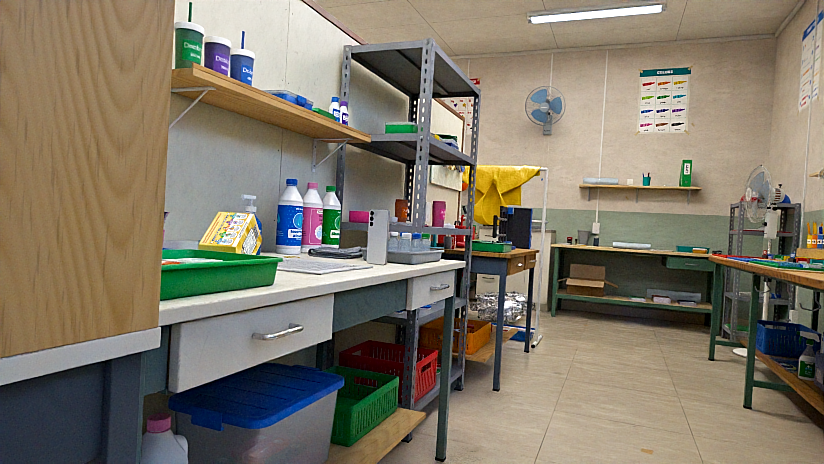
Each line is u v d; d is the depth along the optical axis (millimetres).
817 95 4025
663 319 5602
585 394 2827
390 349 2496
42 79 423
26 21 410
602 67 5861
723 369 3569
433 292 1652
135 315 519
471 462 1924
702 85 5489
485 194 4132
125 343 511
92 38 461
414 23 5527
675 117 5581
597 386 2990
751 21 4987
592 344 4136
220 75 1296
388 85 2675
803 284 1882
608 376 3218
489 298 4852
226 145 1612
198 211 1522
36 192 424
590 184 5731
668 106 5607
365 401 1696
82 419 497
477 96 2774
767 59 5275
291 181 1755
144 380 662
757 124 5302
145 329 532
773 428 2471
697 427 2425
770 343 3312
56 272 443
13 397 438
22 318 420
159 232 540
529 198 6152
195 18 1468
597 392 2876
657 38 5546
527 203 6160
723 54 5420
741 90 5357
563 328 4761
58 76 435
